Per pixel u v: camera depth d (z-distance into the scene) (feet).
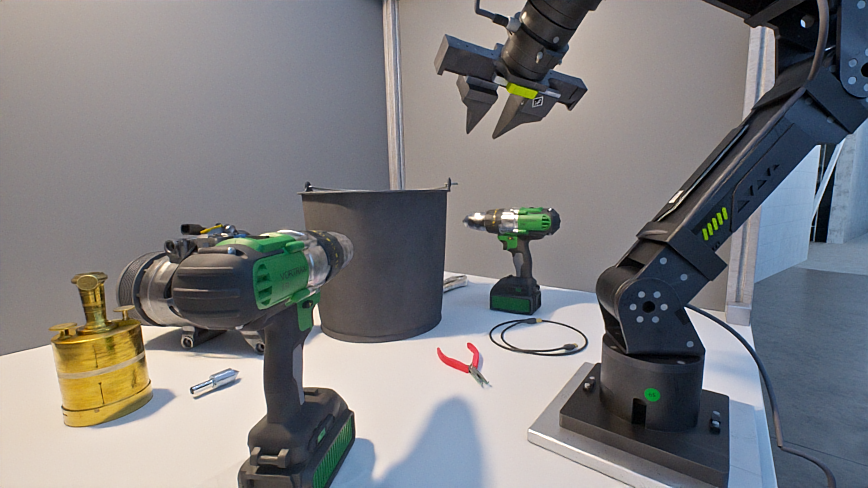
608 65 2.731
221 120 2.761
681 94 2.473
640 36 2.578
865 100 0.979
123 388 1.398
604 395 1.246
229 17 2.751
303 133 3.298
